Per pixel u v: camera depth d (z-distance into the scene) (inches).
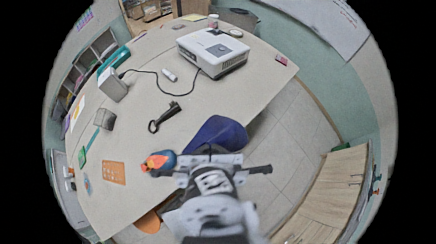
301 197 37.28
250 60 19.42
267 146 44.45
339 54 22.70
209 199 2.80
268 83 17.87
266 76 18.39
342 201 13.88
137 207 10.14
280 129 47.32
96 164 10.68
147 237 26.10
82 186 7.80
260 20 44.37
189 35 15.53
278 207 36.39
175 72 17.06
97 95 14.69
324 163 37.37
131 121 13.86
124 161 11.97
